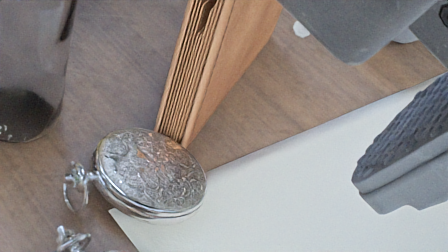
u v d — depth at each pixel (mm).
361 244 274
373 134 330
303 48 371
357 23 78
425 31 100
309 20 82
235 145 299
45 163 262
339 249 269
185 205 249
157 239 250
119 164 248
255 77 340
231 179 283
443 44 99
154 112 301
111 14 348
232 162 290
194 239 254
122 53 326
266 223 270
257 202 277
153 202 242
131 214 242
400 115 164
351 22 78
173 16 361
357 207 289
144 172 249
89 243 240
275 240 264
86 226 245
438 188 131
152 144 264
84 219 248
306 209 281
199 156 288
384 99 355
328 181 297
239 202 274
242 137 304
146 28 347
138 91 309
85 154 272
